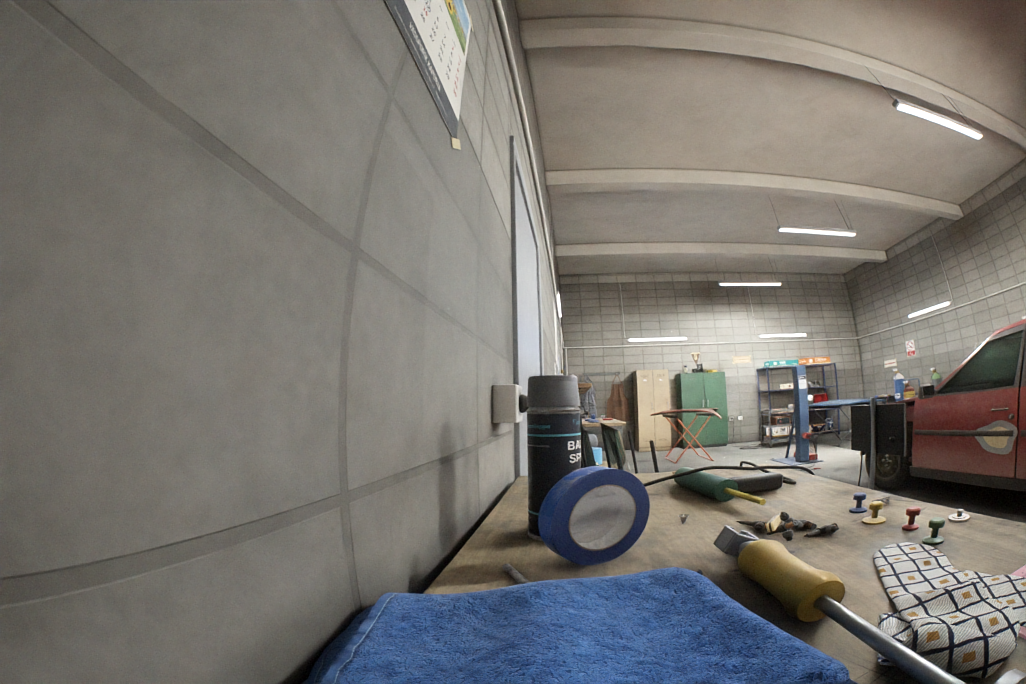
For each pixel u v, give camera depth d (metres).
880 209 4.408
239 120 0.141
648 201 5.152
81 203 0.074
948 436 1.652
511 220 1.139
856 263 6.799
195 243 0.131
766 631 0.133
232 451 0.148
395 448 0.323
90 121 0.065
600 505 0.361
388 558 0.279
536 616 0.189
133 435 0.098
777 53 1.941
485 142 0.779
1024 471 0.893
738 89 2.706
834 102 2.520
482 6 0.760
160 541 0.096
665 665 0.131
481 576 0.325
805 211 4.934
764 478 0.562
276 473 0.176
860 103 2.398
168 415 0.116
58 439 0.068
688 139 3.641
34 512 0.050
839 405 5.084
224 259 0.149
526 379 1.370
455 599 0.220
